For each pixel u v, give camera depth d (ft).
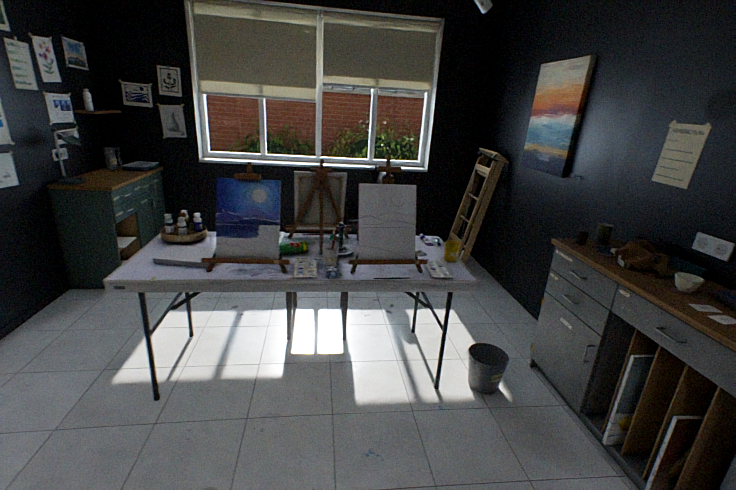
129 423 6.427
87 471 5.615
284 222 14.081
